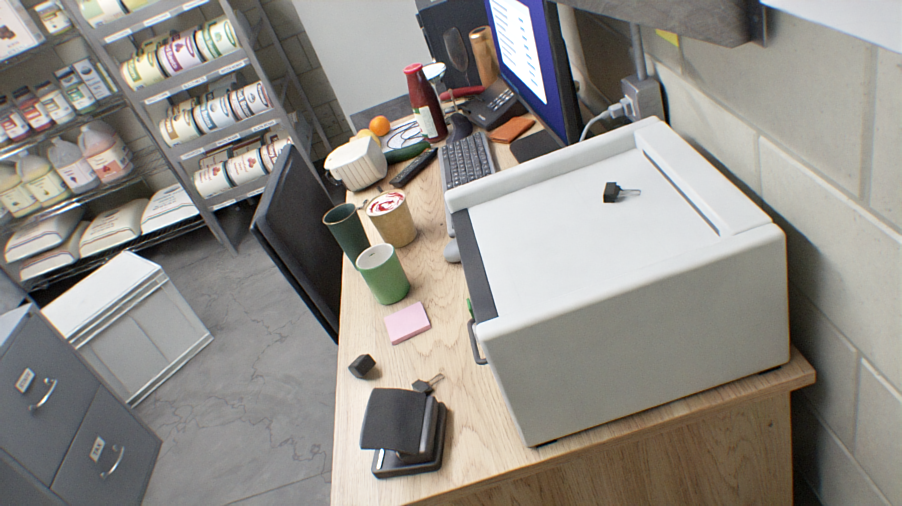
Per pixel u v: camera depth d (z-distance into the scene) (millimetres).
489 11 1505
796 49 615
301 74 3463
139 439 2165
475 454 863
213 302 2996
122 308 2423
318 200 1704
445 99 1873
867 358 694
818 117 619
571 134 1170
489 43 1793
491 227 953
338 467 926
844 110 573
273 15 3276
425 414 901
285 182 1534
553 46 1077
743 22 662
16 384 1736
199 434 2251
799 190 708
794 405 953
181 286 3247
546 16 1051
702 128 935
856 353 714
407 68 1663
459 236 959
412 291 1222
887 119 517
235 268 3203
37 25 3162
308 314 2637
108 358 2416
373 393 921
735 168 866
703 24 659
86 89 2989
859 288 654
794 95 649
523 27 1228
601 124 1601
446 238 1335
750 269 709
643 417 819
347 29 3180
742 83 755
